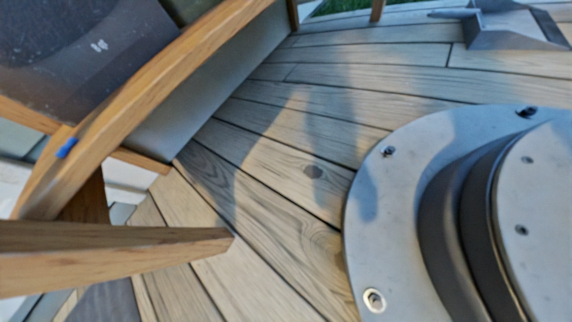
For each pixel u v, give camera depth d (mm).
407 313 145
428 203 170
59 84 150
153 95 129
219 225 328
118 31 173
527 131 117
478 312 100
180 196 418
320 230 255
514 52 285
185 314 259
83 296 353
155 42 209
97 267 111
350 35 534
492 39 292
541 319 68
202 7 278
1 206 298
